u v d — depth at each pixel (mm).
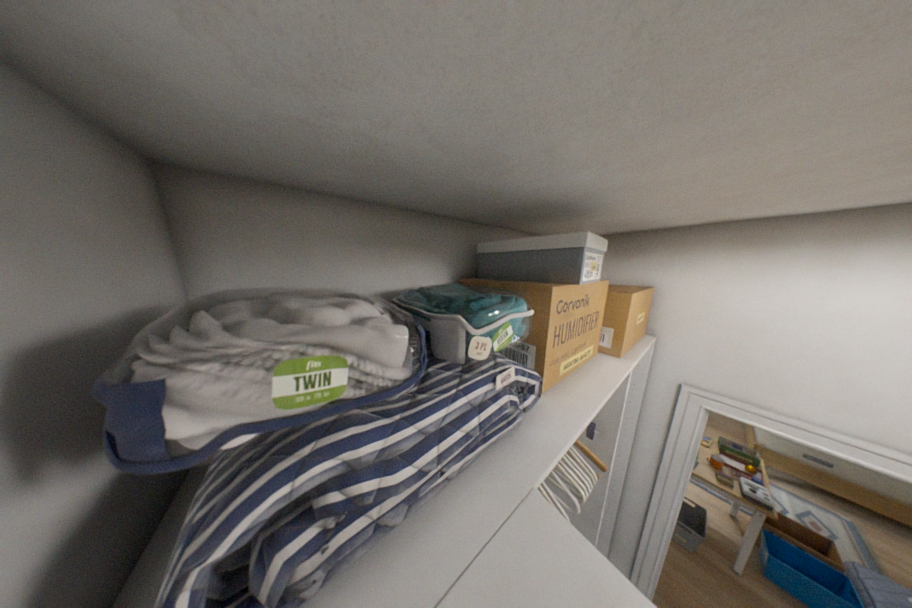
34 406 145
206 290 357
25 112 164
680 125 219
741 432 3089
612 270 952
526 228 808
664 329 834
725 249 690
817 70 157
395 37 136
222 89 177
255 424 146
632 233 879
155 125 223
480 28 131
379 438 198
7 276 142
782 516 1836
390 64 154
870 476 1950
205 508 151
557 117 208
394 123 218
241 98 186
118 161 246
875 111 198
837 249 545
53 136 182
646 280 860
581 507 777
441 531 223
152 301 267
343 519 193
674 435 835
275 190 390
